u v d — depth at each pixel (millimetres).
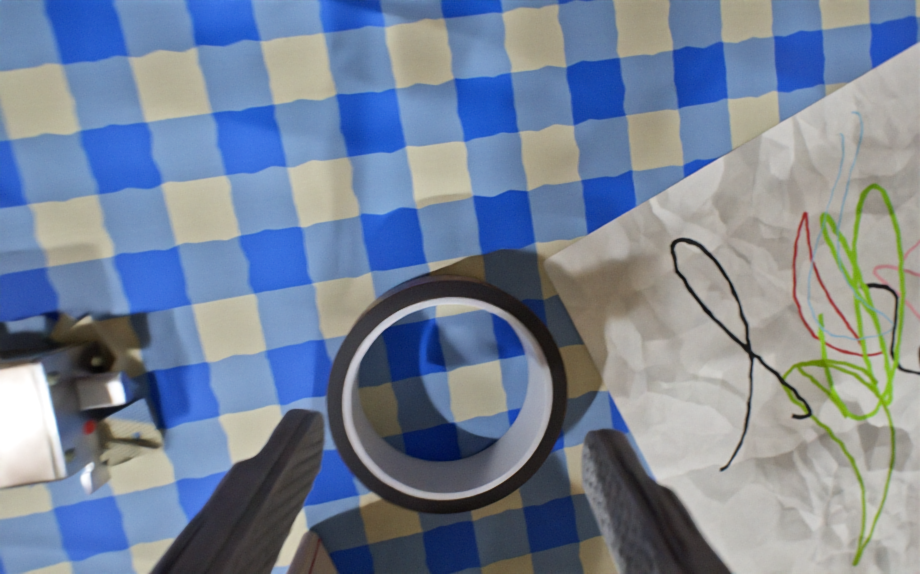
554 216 190
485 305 164
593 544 210
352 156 177
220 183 172
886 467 225
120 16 162
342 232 180
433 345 190
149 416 173
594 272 194
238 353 180
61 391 152
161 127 168
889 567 232
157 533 185
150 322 175
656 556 94
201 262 175
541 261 191
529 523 205
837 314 211
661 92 189
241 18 167
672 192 194
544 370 170
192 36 165
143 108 166
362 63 174
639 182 193
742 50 192
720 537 217
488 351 193
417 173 181
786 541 222
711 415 209
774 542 222
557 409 173
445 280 162
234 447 184
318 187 177
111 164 167
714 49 190
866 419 220
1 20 158
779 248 204
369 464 166
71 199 167
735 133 196
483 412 196
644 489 110
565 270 193
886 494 227
